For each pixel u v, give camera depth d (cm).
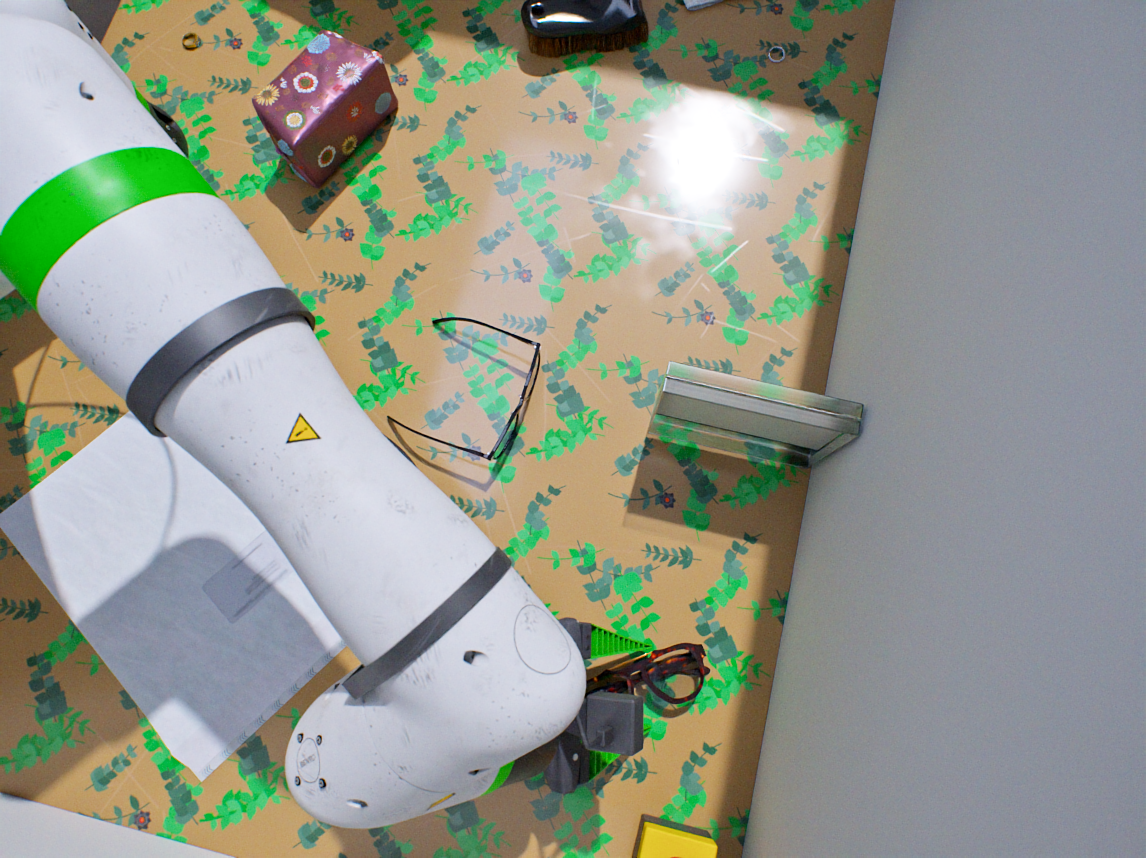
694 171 93.8
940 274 60.0
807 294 90.1
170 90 96.1
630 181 93.4
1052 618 35.3
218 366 42.2
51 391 86.8
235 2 99.2
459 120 95.3
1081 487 35.5
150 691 79.2
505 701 42.9
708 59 97.5
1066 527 35.9
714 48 97.9
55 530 82.9
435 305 89.5
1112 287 36.8
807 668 69.5
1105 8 44.0
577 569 82.5
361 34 98.1
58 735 78.3
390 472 45.1
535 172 93.6
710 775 77.7
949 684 43.2
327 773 49.1
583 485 84.6
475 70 97.0
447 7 99.1
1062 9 49.6
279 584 81.7
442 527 44.9
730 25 98.7
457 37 98.1
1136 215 36.3
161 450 85.0
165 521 83.1
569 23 93.7
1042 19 52.3
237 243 45.1
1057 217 43.7
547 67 97.1
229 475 44.0
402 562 42.9
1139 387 33.1
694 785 77.5
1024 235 47.3
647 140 94.7
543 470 85.0
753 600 81.8
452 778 46.1
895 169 80.2
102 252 41.0
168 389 41.8
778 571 82.5
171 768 77.6
